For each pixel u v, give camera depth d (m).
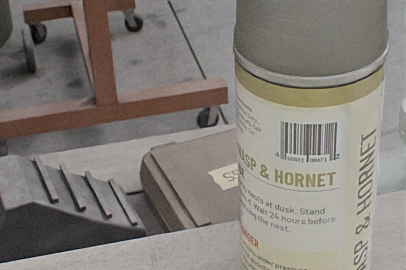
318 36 0.354
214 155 1.107
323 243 0.411
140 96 2.708
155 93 2.719
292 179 0.392
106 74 2.625
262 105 0.380
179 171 1.082
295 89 0.367
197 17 3.471
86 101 2.697
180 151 1.117
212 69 3.136
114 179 1.176
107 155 1.221
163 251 0.509
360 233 0.419
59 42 3.348
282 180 0.395
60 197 1.016
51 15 3.271
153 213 1.114
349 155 0.388
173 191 1.050
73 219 1.003
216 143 1.128
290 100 0.371
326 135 0.379
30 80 3.124
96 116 2.686
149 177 1.082
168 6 3.561
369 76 0.373
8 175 1.012
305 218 0.403
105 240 1.036
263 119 0.383
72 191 1.032
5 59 3.257
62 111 2.656
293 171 0.390
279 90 0.371
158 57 3.222
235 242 0.513
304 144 0.381
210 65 3.159
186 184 1.052
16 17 3.536
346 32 0.356
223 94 2.747
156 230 1.087
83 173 1.190
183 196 1.034
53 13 3.268
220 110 2.929
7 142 2.673
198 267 0.497
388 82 3.016
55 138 2.819
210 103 2.753
